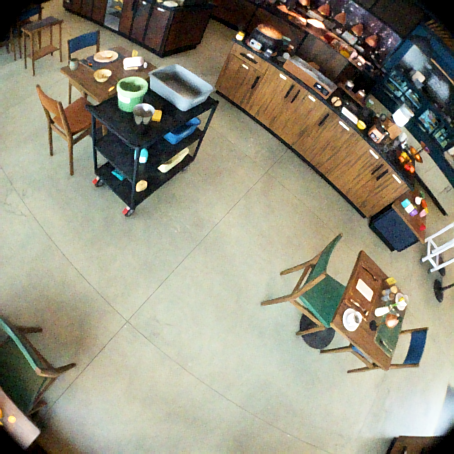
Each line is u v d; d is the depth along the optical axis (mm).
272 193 2828
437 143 3960
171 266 2106
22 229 1737
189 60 3521
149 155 1852
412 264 3314
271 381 1950
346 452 1783
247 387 1867
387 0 2539
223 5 4331
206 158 2721
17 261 1622
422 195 3204
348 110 2615
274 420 1792
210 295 2115
